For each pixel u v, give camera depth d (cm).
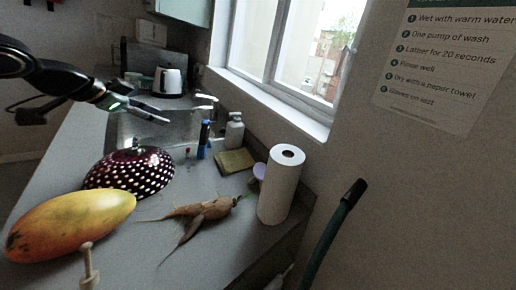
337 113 49.7
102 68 125.4
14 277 26.7
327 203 52.5
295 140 62.3
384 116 40.6
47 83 21.7
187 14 111.8
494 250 28.6
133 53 114.3
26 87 115.0
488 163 29.0
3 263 27.7
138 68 118.8
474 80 29.9
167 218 40.7
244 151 73.0
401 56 37.8
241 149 74.0
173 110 94.6
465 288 31.1
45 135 128.2
